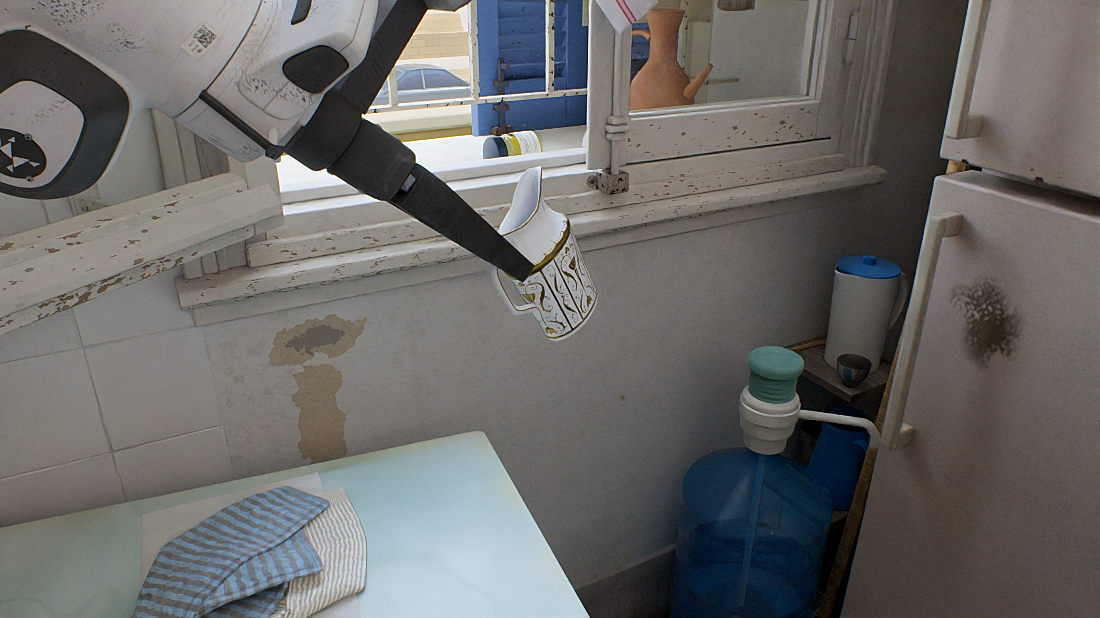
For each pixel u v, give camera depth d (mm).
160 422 991
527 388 1275
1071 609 954
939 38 1450
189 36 369
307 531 873
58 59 354
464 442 1047
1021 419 970
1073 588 947
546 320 606
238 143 413
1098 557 911
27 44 346
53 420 924
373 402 1143
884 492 1199
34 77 350
